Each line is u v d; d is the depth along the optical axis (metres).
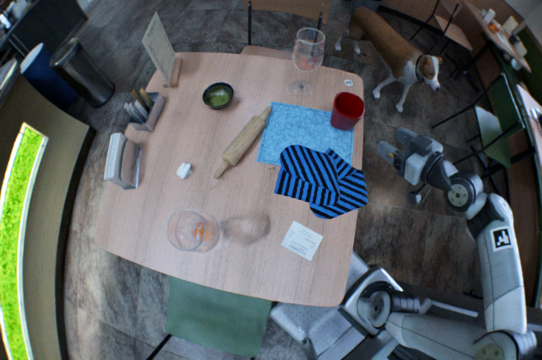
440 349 0.224
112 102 1.445
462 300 0.418
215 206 0.522
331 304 0.472
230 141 0.565
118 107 1.432
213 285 0.475
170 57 0.578
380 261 1.217
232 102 0.596
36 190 0.897
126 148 0.480
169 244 0.494
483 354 0.138
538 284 0.728
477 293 1.146
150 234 0.497
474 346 0.164
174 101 0.594
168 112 0.584
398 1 1.672
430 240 1.254
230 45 1.602
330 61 1.585
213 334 0.696
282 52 1.028
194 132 0.569
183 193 0.527
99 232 0.488
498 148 0.963
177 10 1.774
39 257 0.884
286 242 0.504
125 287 1.110
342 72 0.641
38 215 0.913
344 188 0.539
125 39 1.662
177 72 0.603
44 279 0.888
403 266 1.210
